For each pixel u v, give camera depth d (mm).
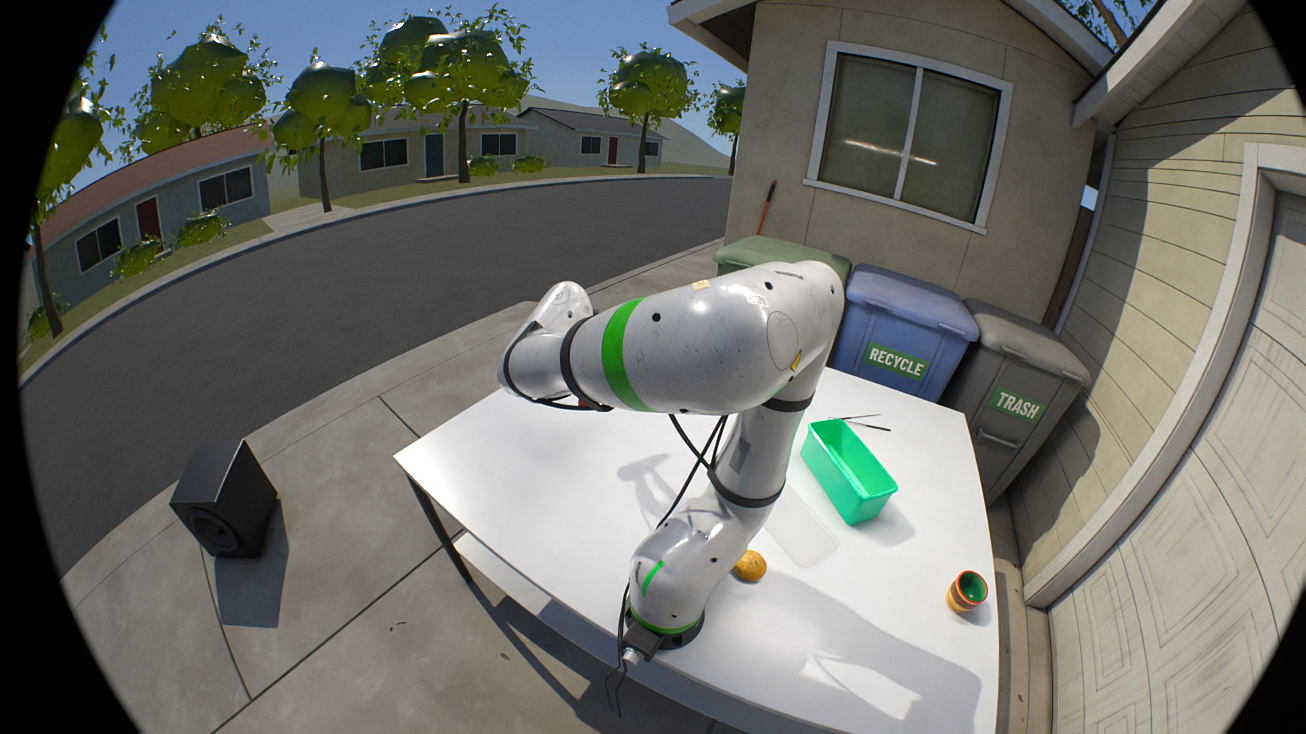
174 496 577
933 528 839
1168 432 642
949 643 548
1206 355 494
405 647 884
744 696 495
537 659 996
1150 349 852
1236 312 355
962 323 1370
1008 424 1405
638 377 339
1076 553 955
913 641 568
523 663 971
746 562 720
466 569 1166
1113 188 1184
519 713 809
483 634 1027
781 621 632
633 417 1157
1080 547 946
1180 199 630
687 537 534
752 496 572
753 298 299
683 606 488
